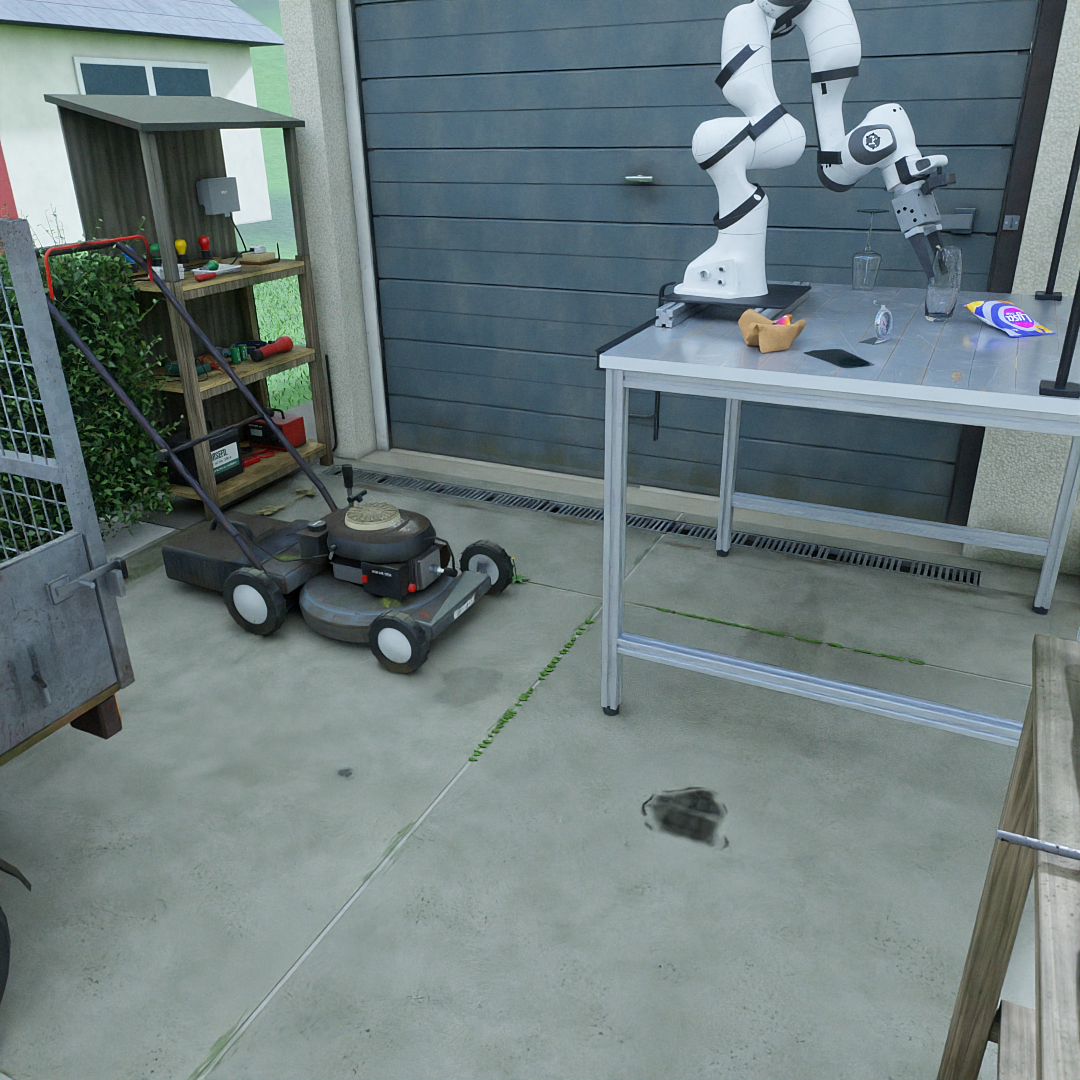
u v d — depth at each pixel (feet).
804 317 7.161
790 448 10.779
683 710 7.388
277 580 8.503
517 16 10.264
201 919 5.534
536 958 5.232
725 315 7.289
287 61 11.101
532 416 12.136
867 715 7.282
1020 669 7.841
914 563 9.720
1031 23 8.312
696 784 6.568
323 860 5.959
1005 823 3.642
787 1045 4.716
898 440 10.209
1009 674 7.774
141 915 5.571
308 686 7.802
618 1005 4.946
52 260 9.689
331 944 5.348
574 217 10.857
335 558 8.744
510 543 10.355
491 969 5.170
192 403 10.401
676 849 5.990
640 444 11.605
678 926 5.421
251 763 6.876
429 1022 4.873
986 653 8.081
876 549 10.042
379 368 12.820
